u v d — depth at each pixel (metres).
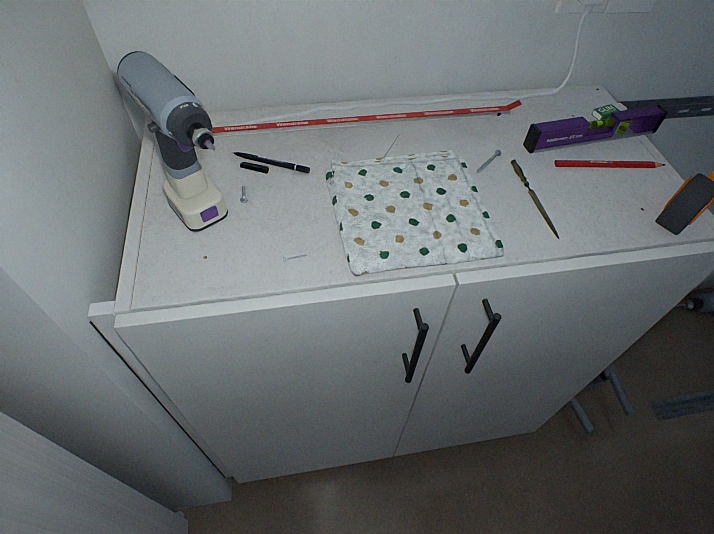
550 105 0.788
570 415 1.358
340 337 0.612
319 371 0.687
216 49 0.678
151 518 0.865
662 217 0.613
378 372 0.729
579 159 0.703
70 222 0.500
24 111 0.432
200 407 0.719
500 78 0.803
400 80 0.772
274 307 0.528
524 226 0.615
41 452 0.544
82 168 0.545
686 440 1.324
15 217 0.399
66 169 0.504
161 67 0.470
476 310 0.618
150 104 0.443
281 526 1.158
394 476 1.239
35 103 0.453
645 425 1.347
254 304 0.528
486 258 0.571
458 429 1.088
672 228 0.610
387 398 0.832
